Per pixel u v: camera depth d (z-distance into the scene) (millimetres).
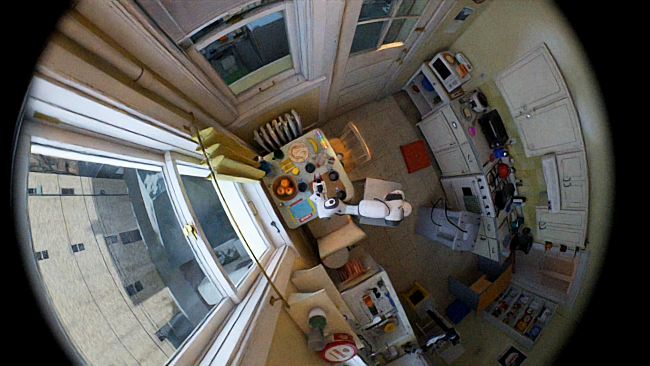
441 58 1310
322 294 667
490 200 1363
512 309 1032
